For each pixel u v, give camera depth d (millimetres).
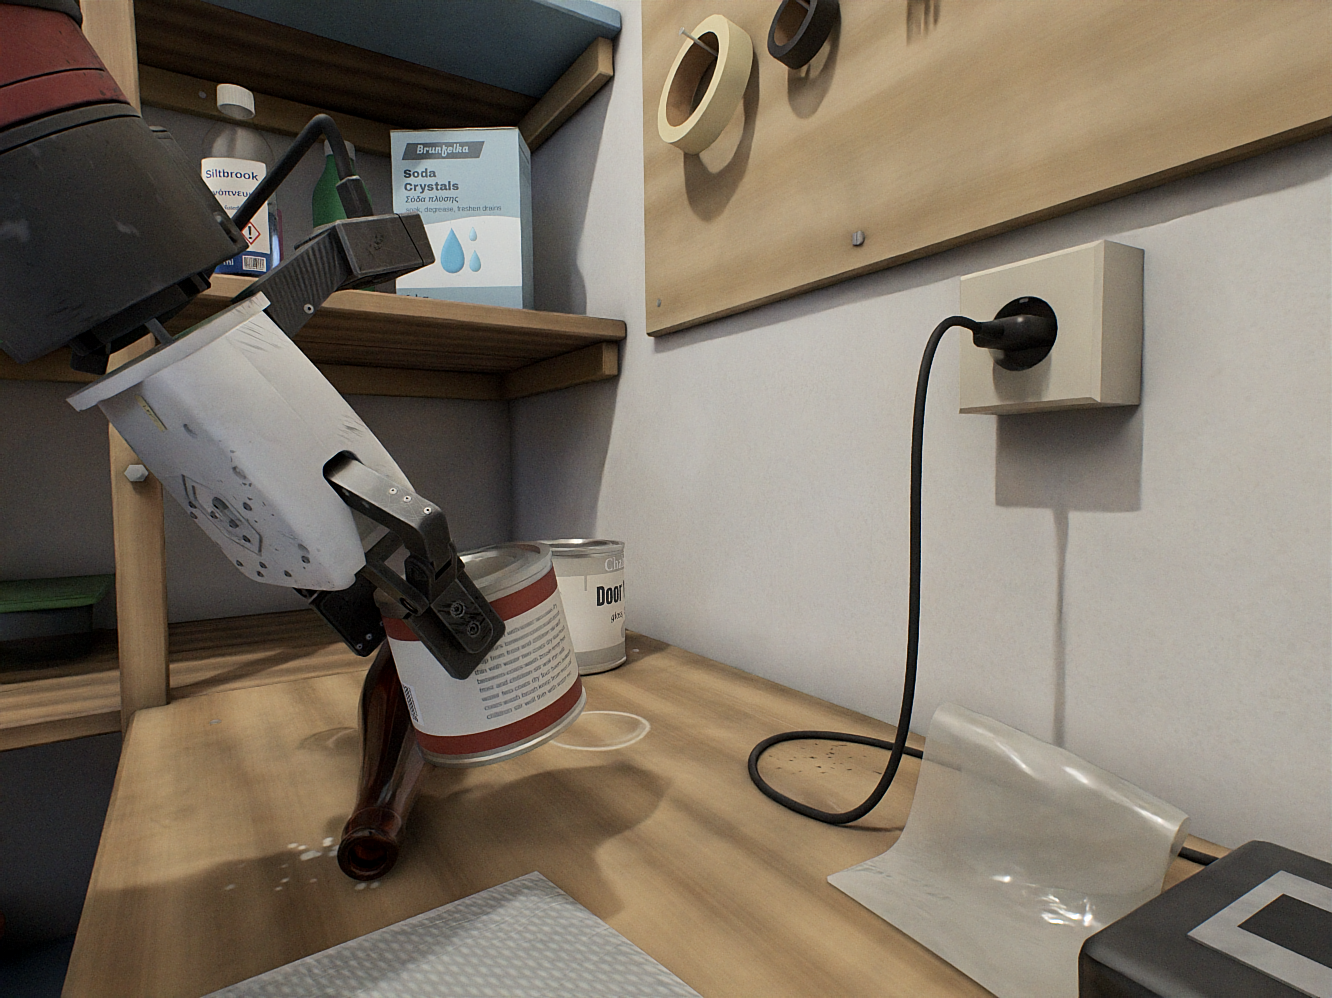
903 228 506
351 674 696
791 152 596
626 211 850
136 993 278
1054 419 439
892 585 544
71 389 898
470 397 1129
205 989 279
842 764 472
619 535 892
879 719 560
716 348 715
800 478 622
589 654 677
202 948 302
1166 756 397
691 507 760
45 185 223
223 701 622
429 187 818
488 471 1170
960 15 466
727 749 498
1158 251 392
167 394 247
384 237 322
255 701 620
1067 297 389
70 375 879
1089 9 402
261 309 276
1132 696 409
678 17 722
